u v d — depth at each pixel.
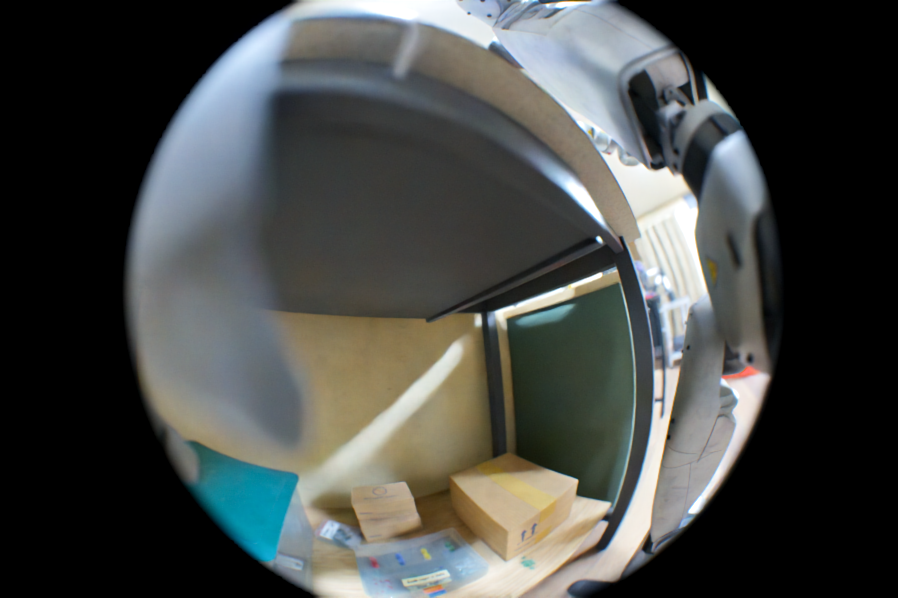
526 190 0.093
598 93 0.063
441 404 0.543
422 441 0.472
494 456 0.518
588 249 0.156
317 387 0.386
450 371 0.595
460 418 0.556
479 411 0.597
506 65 0.062
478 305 0.655
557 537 0.125
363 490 0.267
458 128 0.057
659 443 0.343
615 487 0.210
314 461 0.293
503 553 0.110
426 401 0.525
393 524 0.197
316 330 0.432
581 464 0.348
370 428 0.418
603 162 0.134
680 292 1.594
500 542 0.132
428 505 0.323
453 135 0.060
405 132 0.056
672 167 0.060
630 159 0.248
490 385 0.597
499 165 0.076
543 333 0.592
